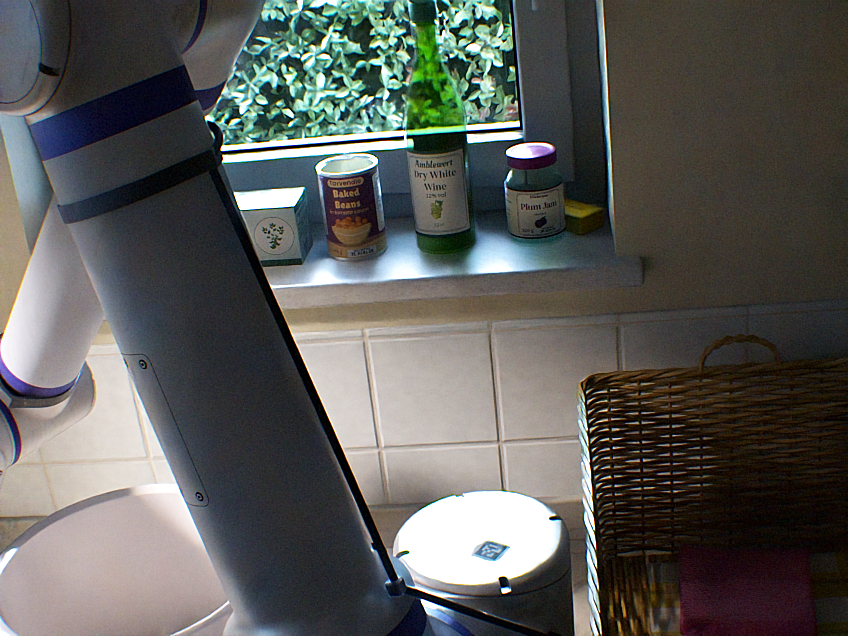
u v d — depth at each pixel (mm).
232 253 847
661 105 1345
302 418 883
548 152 1438
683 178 1376
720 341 1398
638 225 1404
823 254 1399
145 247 818
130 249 819
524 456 1529
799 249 1399
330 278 1452
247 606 899
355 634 884
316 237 1582
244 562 882
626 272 1401
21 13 755
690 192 1382
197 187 829
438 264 1456
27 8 750
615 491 1482
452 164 1436
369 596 907
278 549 876
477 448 1530
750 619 1318
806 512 1469
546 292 1446
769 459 1449
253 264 847
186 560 1291
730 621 1320
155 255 820
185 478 878
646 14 1305
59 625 1245
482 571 1047
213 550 896
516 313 1460
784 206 1380
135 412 1549
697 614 1336
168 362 840
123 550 1282
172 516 1275
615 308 1448
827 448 1438
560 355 1469
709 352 1401
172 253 822
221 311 839
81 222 826
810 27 1295
